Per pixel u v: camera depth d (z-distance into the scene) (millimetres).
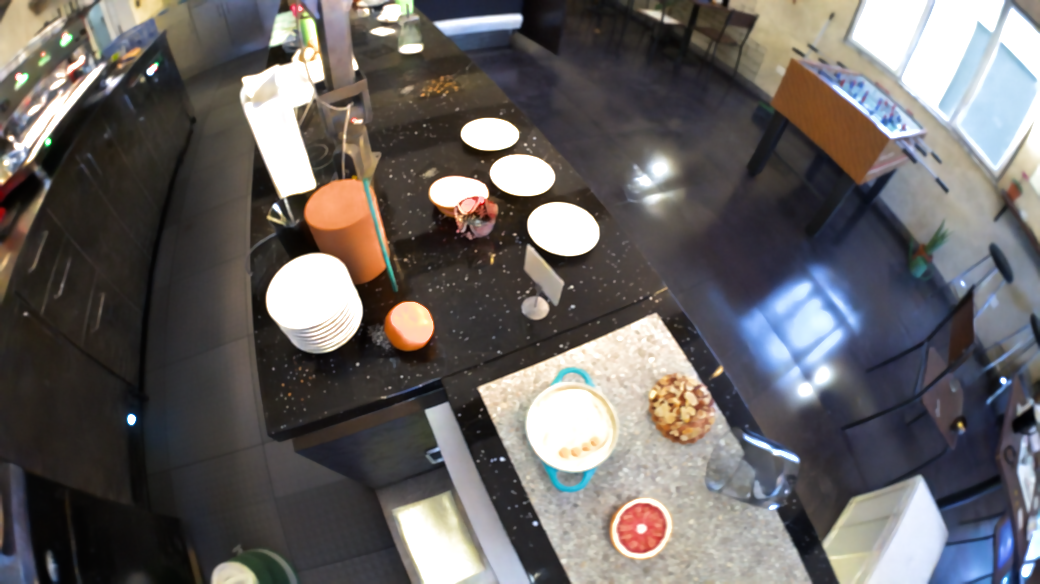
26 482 333
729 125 2731
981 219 1405
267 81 572
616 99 2750
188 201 1966
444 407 511
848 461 1255
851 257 1995
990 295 1416
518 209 674
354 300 501
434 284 578
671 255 1871
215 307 1563
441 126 812
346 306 474
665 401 474
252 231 623
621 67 3142
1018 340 1136
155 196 1705
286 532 1078
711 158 2407
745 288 1782
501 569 395
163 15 2378
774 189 2294
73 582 322
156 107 1756
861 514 987
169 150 1944
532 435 416
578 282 593
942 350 1596
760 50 2941
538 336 538
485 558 750
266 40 3366
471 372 504
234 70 3102
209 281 1642
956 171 1535
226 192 2008
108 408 942
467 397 485
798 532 375
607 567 369
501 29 3103
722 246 1935
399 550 746
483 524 427
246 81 551
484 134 790
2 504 238
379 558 1072
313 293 474
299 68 897
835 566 848
